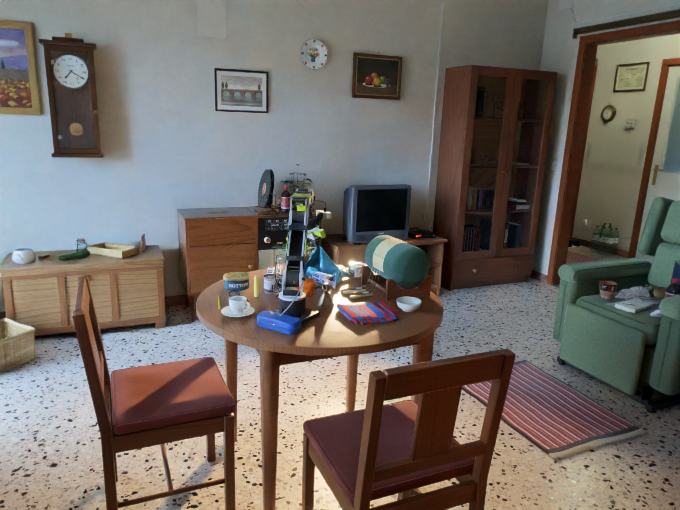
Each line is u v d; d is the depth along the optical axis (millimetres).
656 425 2659
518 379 3080
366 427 1283
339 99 4252
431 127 4643
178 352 3301
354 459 1533
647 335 2738
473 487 1518
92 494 2047
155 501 2019
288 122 4133
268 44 3935
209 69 3815
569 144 4675
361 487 1335
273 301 2020
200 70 3793
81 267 3355
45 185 3584
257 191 4168
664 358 2672
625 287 3335
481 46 4646
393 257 2050
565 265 3207
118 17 3518
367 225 4108
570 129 4654
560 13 4689
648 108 5809
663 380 2685
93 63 3406
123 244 3870
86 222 3738
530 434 2523
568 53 4638
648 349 2773
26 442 2356
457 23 4501
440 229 4776
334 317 1875
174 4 3629
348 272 2362
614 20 4210
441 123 4653
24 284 3261
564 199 4784
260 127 4057
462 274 4694
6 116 3406
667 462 2364
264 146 4104
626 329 2776
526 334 3773
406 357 3335
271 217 3826
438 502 1477
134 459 2261
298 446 2387
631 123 5963
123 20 3533
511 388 2969
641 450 2446
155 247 3841
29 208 3580
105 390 1964
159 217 3924
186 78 3770
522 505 2062
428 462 1407
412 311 1960
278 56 3984
